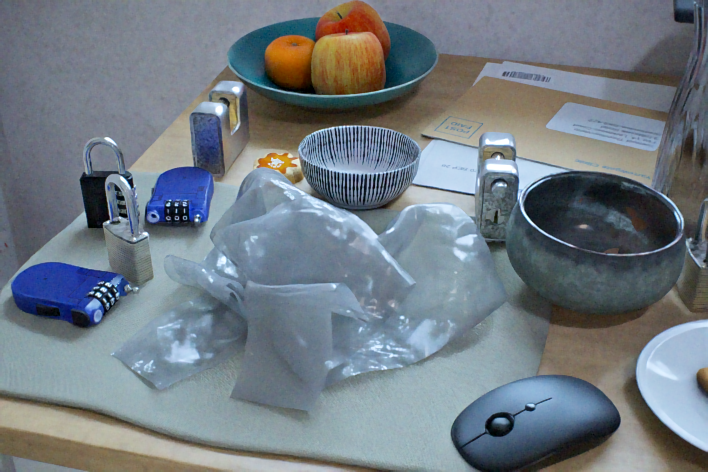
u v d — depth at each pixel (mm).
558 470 590
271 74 1029
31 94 1369
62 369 666
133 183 802
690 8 867
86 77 1331
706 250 700
